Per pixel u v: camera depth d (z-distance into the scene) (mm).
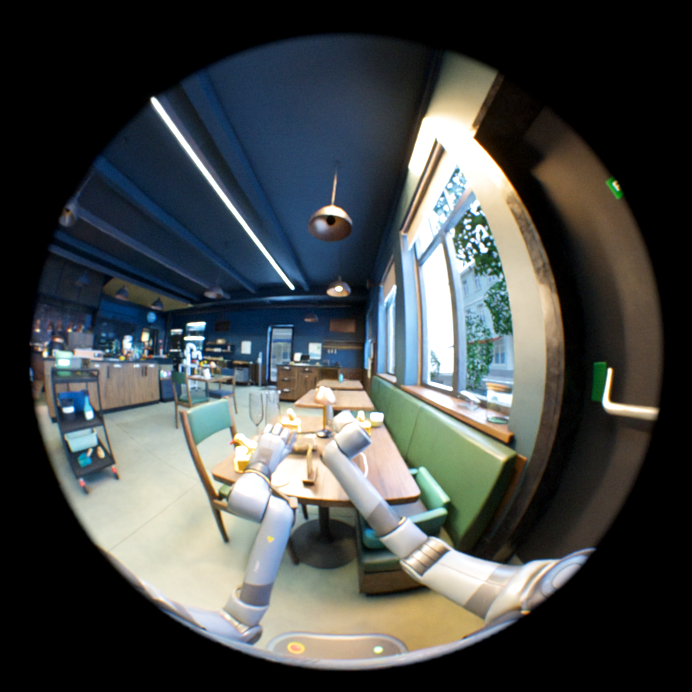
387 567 288
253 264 3336
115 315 2809
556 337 246
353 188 1575
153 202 846
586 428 163
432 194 928
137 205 637
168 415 1961
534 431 289
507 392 463
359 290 4718
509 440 366
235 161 850
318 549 582
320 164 1205
